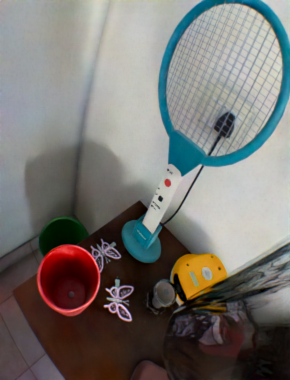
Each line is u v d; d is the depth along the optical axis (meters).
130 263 0.423
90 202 0.859
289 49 0.165
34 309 0.263
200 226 0.513
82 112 0.674
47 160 0.656
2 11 0.245
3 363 0.440
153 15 0.395
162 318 0.356
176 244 0.521
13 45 0.322
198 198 0.491
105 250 0.408
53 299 0.285
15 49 0.333
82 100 0.638
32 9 0.302
